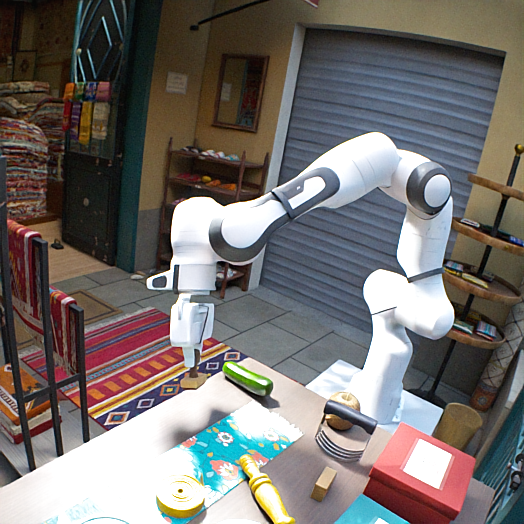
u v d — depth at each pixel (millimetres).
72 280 3398
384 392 1138
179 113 3248
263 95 2978
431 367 2947
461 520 793
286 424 974
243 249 719
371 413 1168
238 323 3173
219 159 3100
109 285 3410
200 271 805
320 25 2547
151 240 3702
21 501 675
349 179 761
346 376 1370
